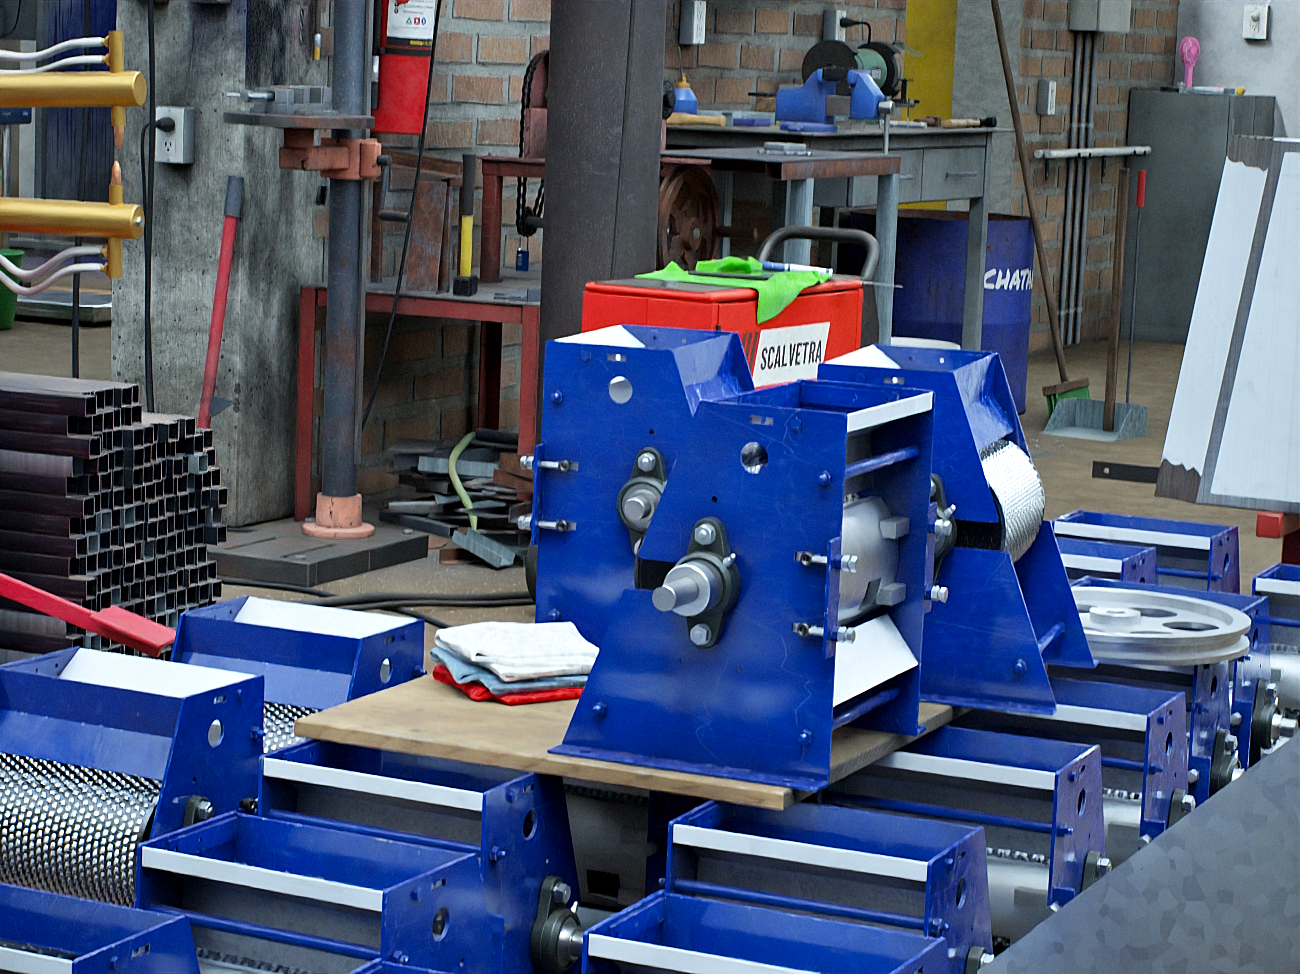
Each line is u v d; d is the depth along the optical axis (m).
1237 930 2.632
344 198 6.322
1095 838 3.339
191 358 6.752
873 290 6.233
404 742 3.146
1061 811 3.205
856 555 3.111
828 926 2.613
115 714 3.415
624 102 5.991
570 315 6.131
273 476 6.860
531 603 5.999
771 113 8.518
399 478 6.953
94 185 14.496
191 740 3.385
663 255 6.813
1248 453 5.011
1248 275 4.979
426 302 6.688
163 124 6.622
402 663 3.833
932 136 8.659
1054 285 11.552
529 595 6.037
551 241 6.148
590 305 5.822
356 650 3.745
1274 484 4.998
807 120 7.902
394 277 7.125
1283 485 4.991
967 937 2.932
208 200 6.688
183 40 6.671
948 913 2.870
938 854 2.838
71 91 4.418
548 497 3.573
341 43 6.281
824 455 2.970
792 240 6.870
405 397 7.339
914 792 3.320
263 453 6.814
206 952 2.831
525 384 6.598
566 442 3.558
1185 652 3.791
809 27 9.265
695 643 3.034
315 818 3.106
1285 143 4.930
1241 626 3.861
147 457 4.993
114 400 4.929
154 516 5.040
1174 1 12.552
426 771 3.198
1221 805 2.626
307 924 2.761
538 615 3.595
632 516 3.484
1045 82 11.149
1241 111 12.050
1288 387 4.970
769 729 3.026
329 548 6.260
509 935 3.071
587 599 3.574
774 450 2.990
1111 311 9.133
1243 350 4.996
